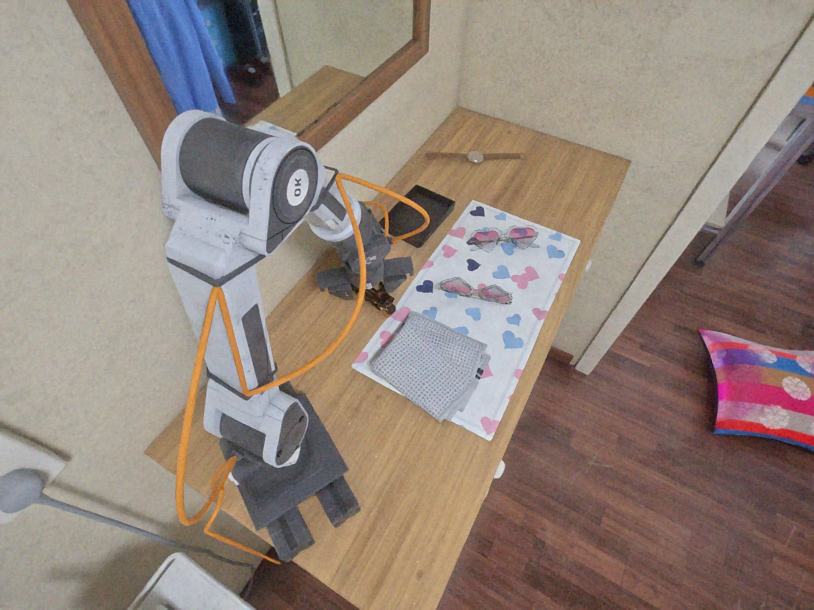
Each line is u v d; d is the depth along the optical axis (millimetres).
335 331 755
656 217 1107
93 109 395
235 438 465
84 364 495
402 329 722
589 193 961
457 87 1110
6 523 457
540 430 1573
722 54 814
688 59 845
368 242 541
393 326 760
